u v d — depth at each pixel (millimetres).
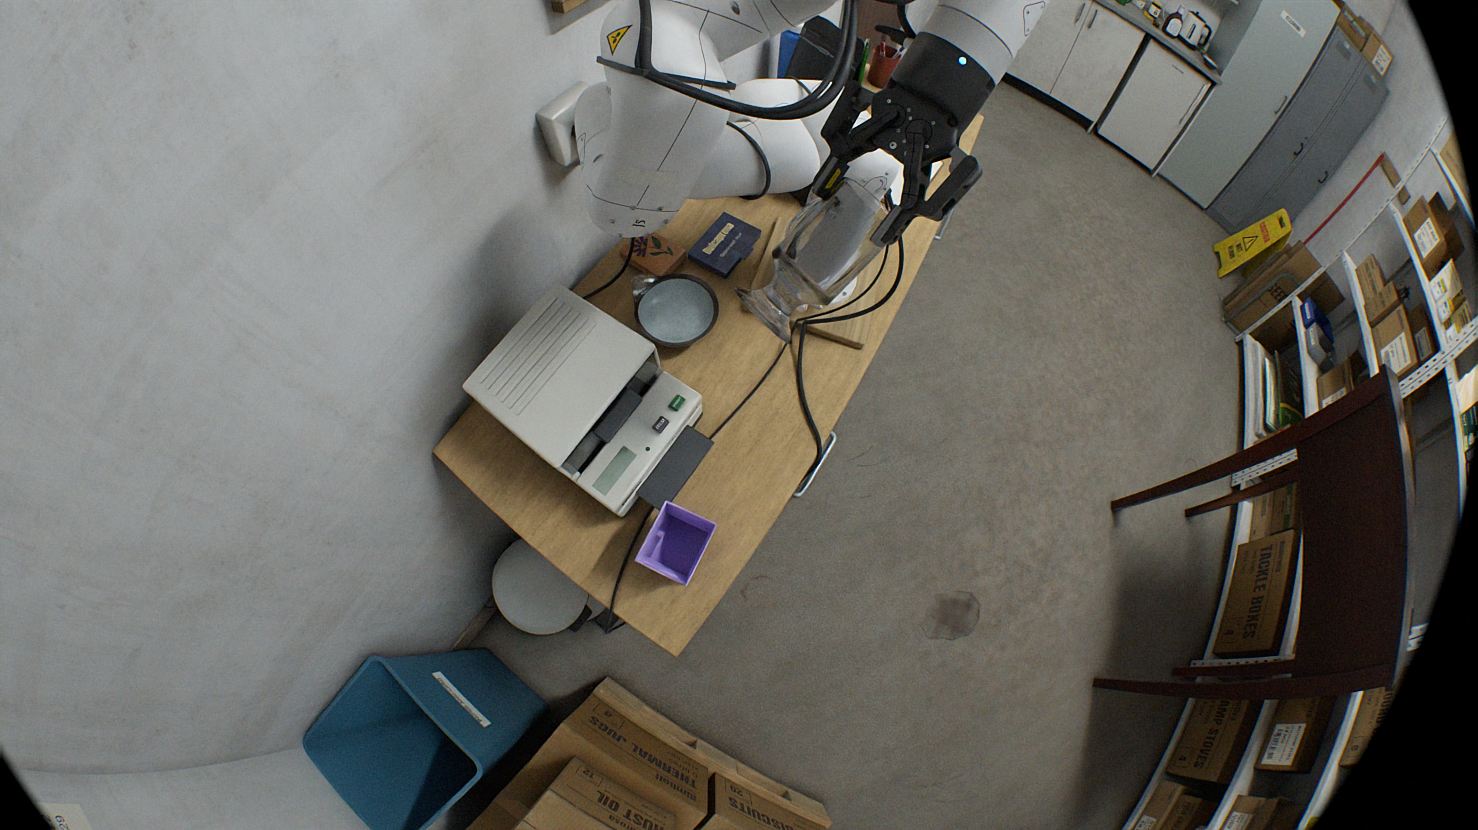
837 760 1047
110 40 125
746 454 679
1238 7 1040
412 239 503
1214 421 1373
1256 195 1556
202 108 227
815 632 1255
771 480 659
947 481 1436
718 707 1164
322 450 513
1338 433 375
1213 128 1578
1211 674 717
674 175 362
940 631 1209
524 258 698
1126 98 1913
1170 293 1708
